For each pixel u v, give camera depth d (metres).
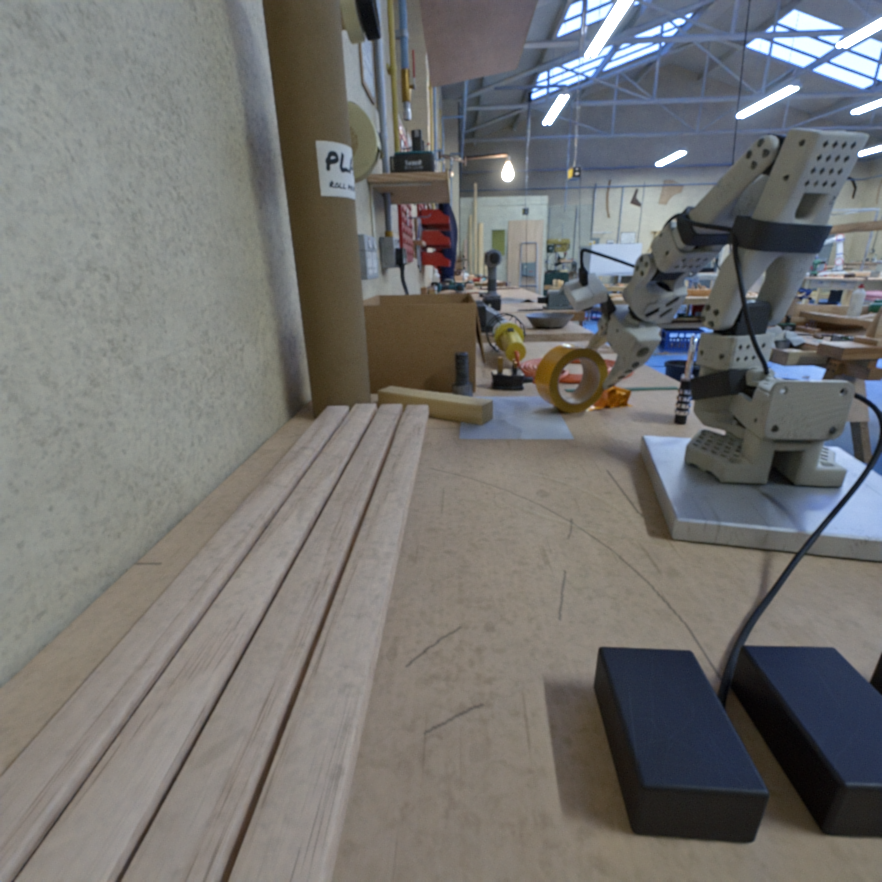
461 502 0.381
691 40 6.361
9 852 0.125
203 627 0.202
